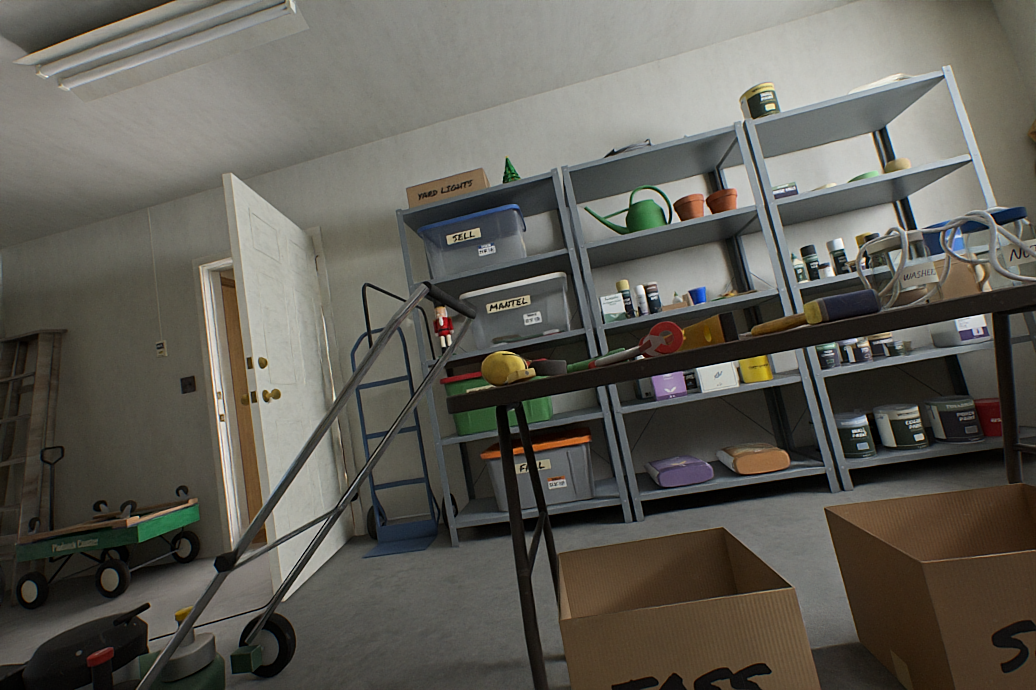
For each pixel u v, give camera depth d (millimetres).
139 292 3162
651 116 2652
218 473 2920
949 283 813
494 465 2213
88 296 3232
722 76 2601
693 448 2462
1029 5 2185
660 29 2430
